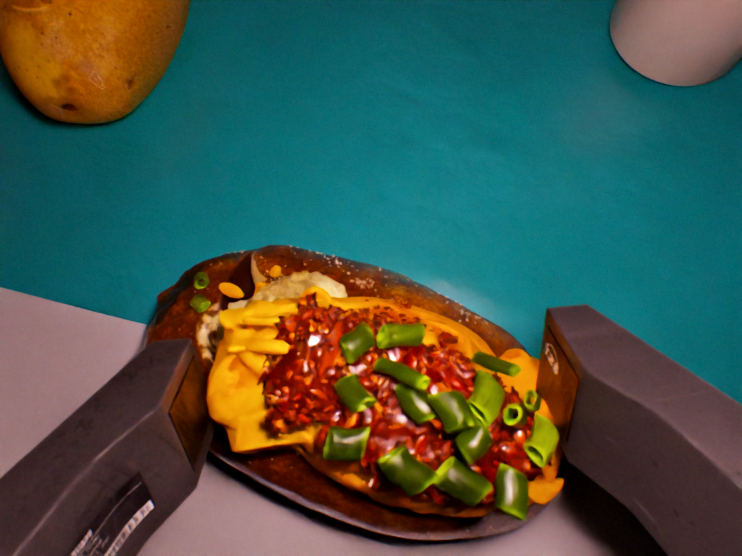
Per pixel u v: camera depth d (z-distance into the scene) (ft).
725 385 0.562
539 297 0.598
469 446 0.275
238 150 0.669
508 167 0.645
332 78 0.692
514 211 0.629
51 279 0.632
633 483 0.275
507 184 0.639
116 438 0.263
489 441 0.278
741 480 0.209
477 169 0.646
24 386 0.601
